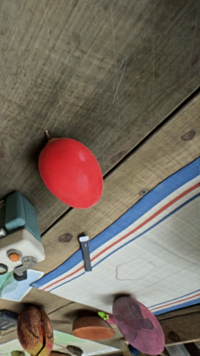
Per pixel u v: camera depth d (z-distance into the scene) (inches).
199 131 5.34
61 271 10.47
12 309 14.62
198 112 5.04
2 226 6.32
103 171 6.38
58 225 8.23
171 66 4.47
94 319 12.79
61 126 5.54
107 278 10.62
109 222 7.88
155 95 4.87
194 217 7.31
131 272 10.06
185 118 5.15
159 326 9.74
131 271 10.00
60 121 5.46
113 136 5.61
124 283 10.82
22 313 13.11
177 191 6.59
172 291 10.98
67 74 4.72
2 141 5.98
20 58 4.59
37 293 12.55
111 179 6.55
